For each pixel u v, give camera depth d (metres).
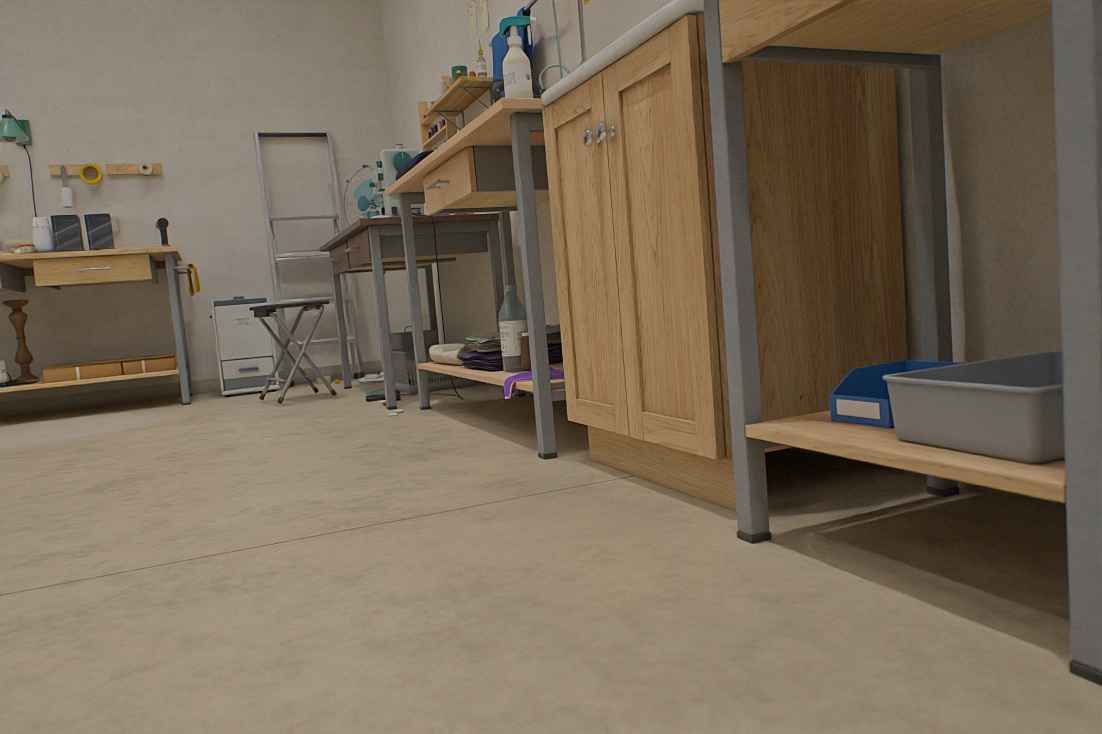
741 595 0.979
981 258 1.298
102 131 4.345
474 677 0.824
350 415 3.034
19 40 4.178
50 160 4.257
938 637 0.825
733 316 1.146
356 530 1.420
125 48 4.370
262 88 4.655
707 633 0.881
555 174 1.733
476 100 3.469
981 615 0.867
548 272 2.948
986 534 1.122
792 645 0.835
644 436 1.495
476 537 1.315
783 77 1.297
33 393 4.275
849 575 1.014
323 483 1.842
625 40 1.376
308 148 4.771
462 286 3.967
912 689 0.728
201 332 4.586
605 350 1.622
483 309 3.701
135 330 4.453
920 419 0.914
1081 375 0.693
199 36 4.512
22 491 2.059
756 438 1.129
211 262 4.590
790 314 1.325
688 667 0.806
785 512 1.308
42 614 1.123
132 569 1.300
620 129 1.451
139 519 1.642
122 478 2.123
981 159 1.278
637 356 1.486
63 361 4.323
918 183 1.294
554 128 1.713
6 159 4.179
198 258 4.562
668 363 1.401
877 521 1.221
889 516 1.240
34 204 4.222
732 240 1.129
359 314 4.935
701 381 1.297
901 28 1.069
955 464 0.824
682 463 1.474
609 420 1.624
